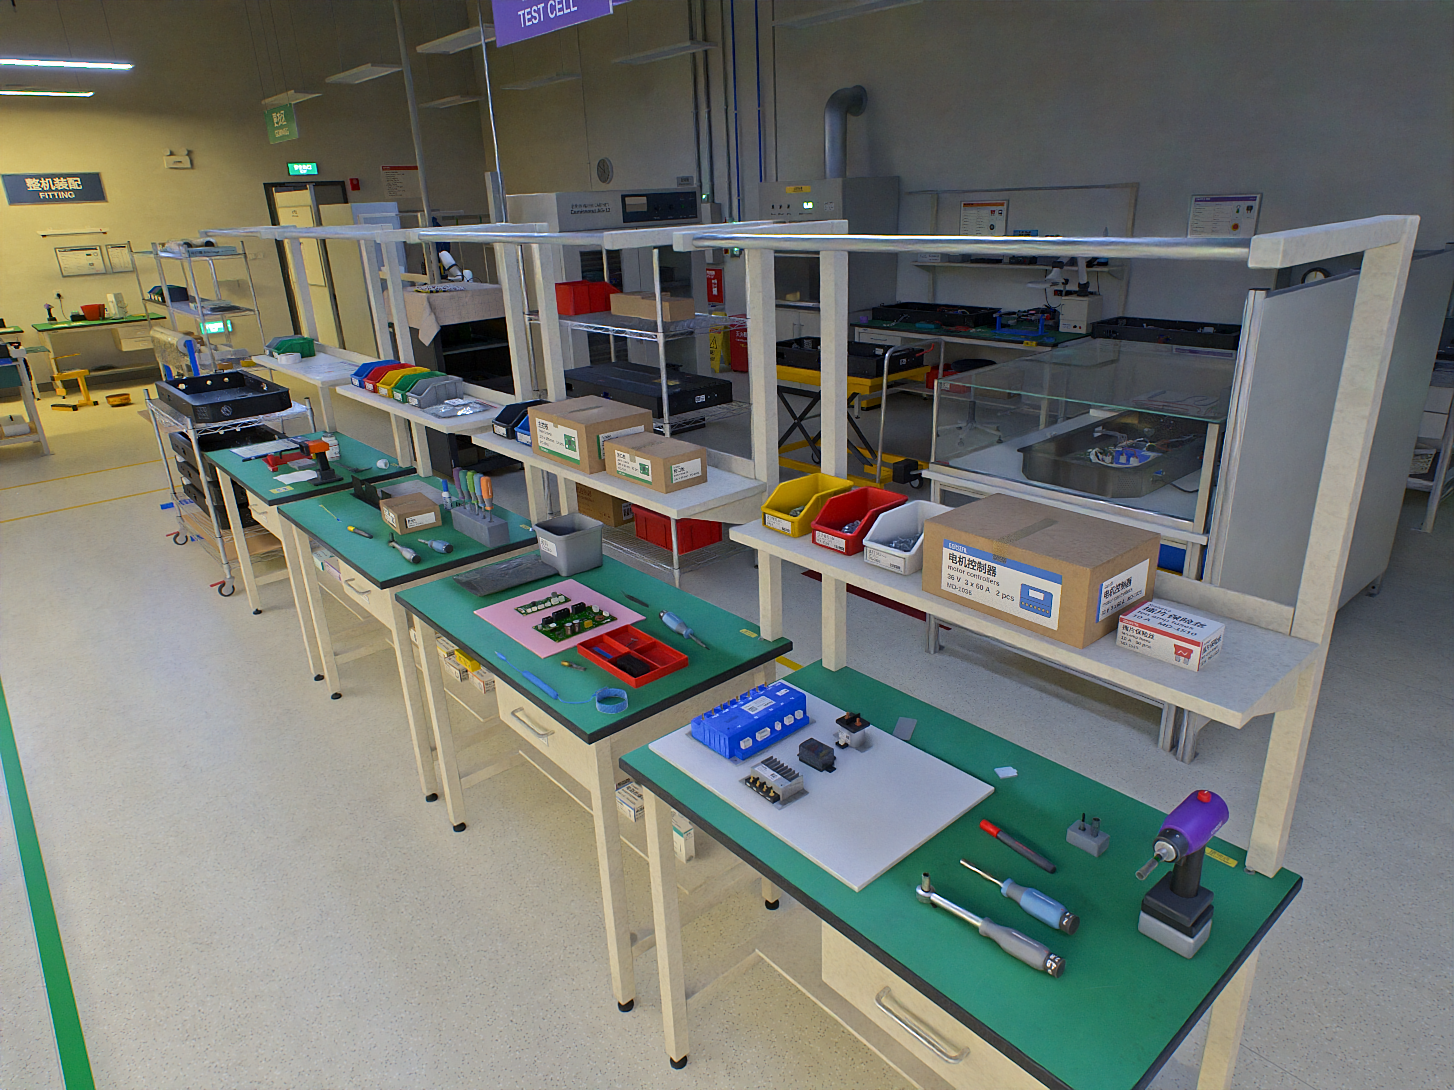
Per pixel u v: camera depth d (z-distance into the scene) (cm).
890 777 165.0
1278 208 577.2
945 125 739.4
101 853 279.4
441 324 586.4
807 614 415.2
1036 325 681.4
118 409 928.2
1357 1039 202.2
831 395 182.1
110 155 1029.9
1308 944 227.4
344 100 1171.5
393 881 262.4
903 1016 134.9
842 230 171.8
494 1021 216.1
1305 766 294.8
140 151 1046.8
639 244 168.1
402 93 1214.8
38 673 392.6
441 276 797.1
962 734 178.6
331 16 1139.0
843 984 144.6
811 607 422.0
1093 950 127.5
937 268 780.5
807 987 198.0
